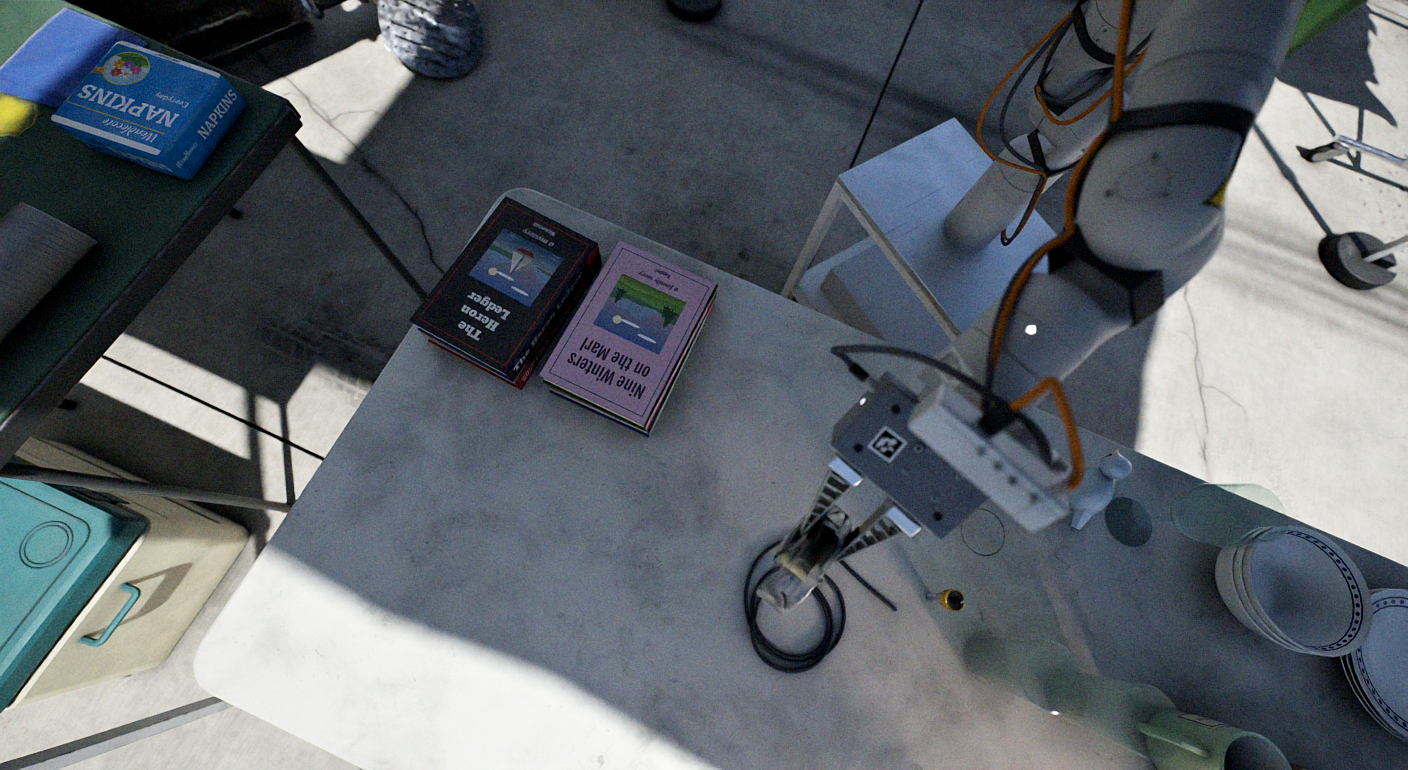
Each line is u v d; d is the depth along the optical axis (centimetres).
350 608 66.3
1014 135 191.9
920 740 66.8
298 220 161.6
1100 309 36.1
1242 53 33.0
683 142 180.1
